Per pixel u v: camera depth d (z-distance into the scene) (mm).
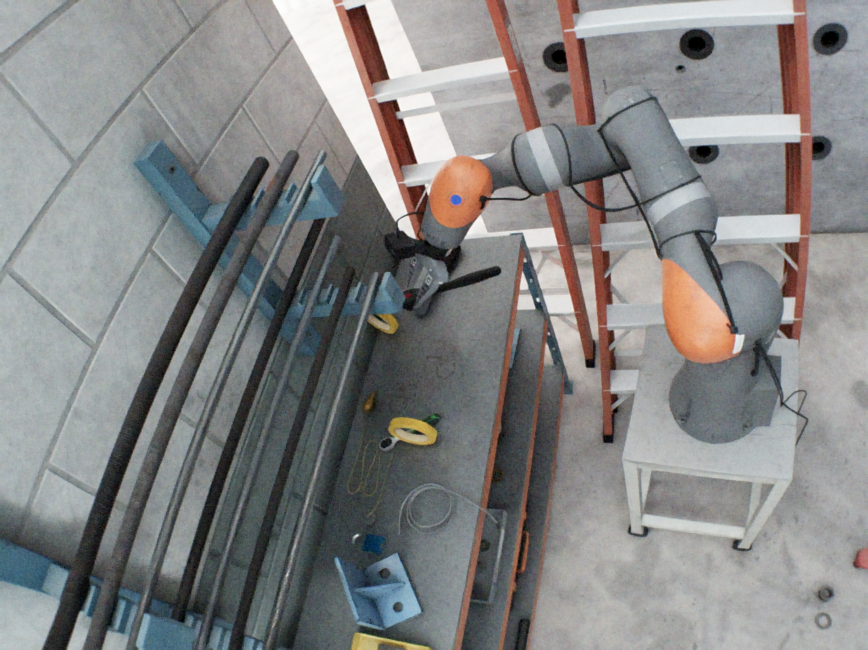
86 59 727
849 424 1745
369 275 1606
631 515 1624
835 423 1771
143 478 617
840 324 1975
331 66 4915
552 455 1962
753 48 1657
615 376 1908
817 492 1664
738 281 928
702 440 1216
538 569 1741
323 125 1396
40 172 671
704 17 1034
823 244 2208
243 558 1055
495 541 1489
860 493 1593
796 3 941
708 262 943
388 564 1171
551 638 1724
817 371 1912
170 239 931
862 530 1522
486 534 1510
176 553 890
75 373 735
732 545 1689
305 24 6011
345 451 1392
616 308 1722
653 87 1913
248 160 1129
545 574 1869
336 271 1446
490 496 1576
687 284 963
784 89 1199
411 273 1362
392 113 1777
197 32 961
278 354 1216
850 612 1398
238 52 1081
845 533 1542
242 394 1099
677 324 975
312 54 5287
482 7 1797
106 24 754
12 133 621
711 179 2195
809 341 1993
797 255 1427
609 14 1138
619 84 1941
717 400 1115
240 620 745
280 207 883
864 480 1611
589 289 2520
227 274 787
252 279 1080
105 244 796
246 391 1003
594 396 2213
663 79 1874
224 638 749
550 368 2171
